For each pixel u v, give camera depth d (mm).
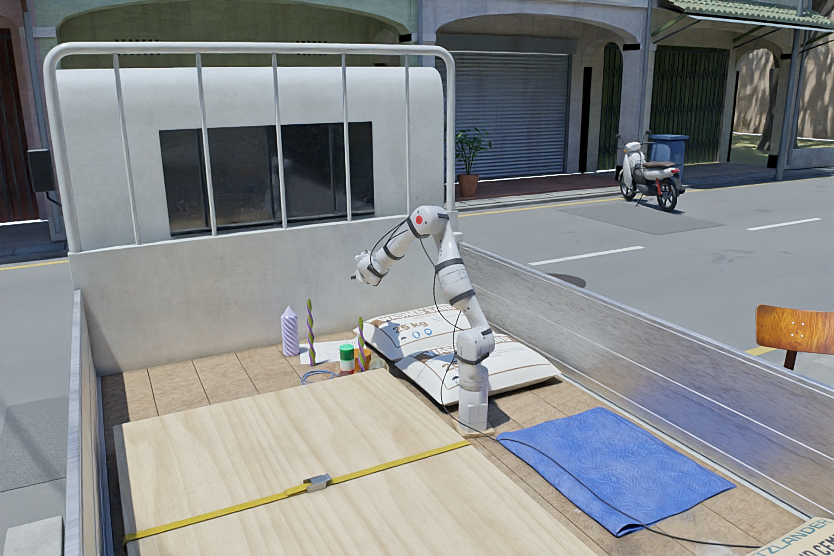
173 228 2536
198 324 2565
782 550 1339
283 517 1493
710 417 1816
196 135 2486
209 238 2499
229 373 2459
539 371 2301
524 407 2175
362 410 2000
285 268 2676
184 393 2296
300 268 2707
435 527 1456
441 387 1955
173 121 2437
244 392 2303
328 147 2747
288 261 2674
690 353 1852
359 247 2809
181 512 1509
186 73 2462
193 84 2458
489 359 2280
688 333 1850
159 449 1782
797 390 1555
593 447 1912
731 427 1754
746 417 1703
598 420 2070
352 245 2791
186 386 2351
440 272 1984
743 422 1712
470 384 1949
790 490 1606
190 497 1567
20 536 1823
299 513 1508
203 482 1629
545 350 2493
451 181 2941
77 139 2299
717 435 1801
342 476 1649
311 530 1448
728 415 1755
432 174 3019
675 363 1909
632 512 1610
